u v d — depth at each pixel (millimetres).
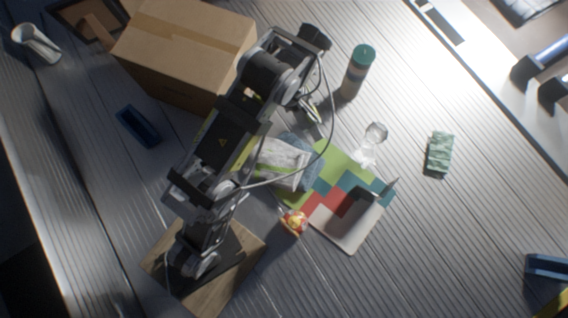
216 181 440
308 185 884
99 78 1005
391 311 811
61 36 1052
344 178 906
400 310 812
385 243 860
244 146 428
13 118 763
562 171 917
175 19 792
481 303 815
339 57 1025
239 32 780
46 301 1618
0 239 1713
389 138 946
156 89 888
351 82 884
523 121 960
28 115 838
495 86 994
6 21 1035
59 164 849
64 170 856
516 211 883
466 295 822
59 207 738
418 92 989
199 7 802
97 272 732
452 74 1006
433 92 989
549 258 788
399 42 1040
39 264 1670
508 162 923
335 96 984
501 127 956
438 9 1078
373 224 869
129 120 907
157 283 832
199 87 739
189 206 463
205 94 771
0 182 1805
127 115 884
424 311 811
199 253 637
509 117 984
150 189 903
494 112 970
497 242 860
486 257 849
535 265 829
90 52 1033
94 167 922
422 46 1037
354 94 947
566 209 885
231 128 433
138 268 842
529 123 958
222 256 824
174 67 753
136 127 942
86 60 1023
